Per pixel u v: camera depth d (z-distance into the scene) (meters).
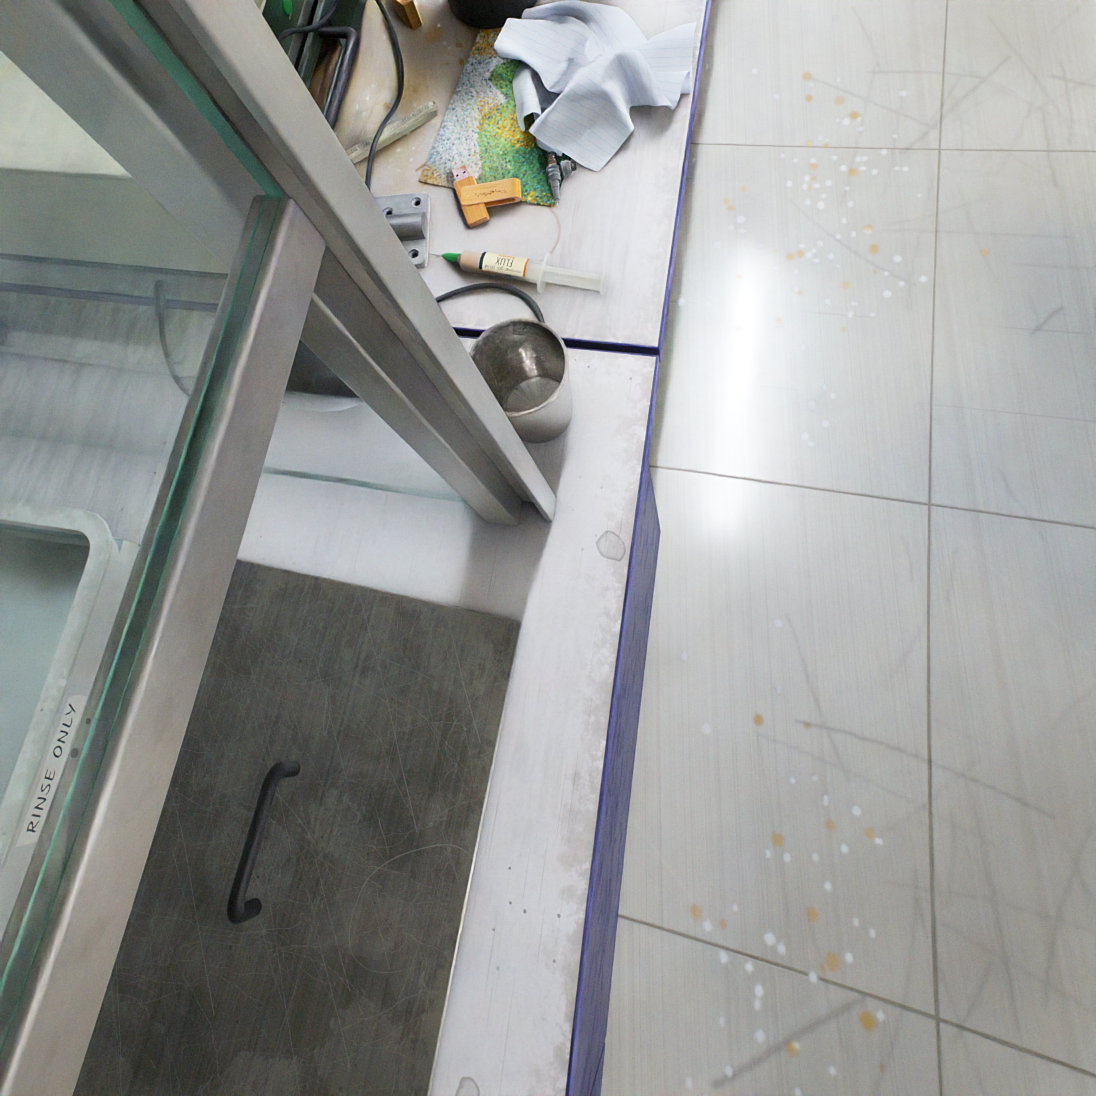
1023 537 1.269
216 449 0.220
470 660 0.620
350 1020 0.559
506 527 0.654
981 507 1.295
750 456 1.388
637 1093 1.138
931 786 1.186
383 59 0.849
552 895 0.563
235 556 0.233
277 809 0.612
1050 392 1.333
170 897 0.607
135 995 0.590
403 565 0.661
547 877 0.567
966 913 1.134
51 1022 0.187
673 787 1.245
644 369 0.677
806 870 1.181
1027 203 1.447
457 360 0.382
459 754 0.599
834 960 1.142
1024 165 1.471
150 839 0.211
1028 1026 1.089
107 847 0.196
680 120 0.753
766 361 1.439
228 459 0.224
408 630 0.637
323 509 0.691
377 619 0.645
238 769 0.627
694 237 1.549
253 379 0.232
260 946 0.584
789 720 1.245
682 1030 1.149
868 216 1.495
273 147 0.252
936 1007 1.111
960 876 1.147
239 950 0.586
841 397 1.393
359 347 0.344
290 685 0.641
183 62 0.223
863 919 1.152
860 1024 1.117
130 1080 0.574
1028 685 1.205
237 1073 0.562
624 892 1.213
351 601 0.654
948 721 1.207
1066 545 1.256
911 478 1.328
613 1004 1.173
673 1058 1.142
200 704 0.650
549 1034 0.539
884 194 1.504
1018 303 1.391
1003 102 1.521
